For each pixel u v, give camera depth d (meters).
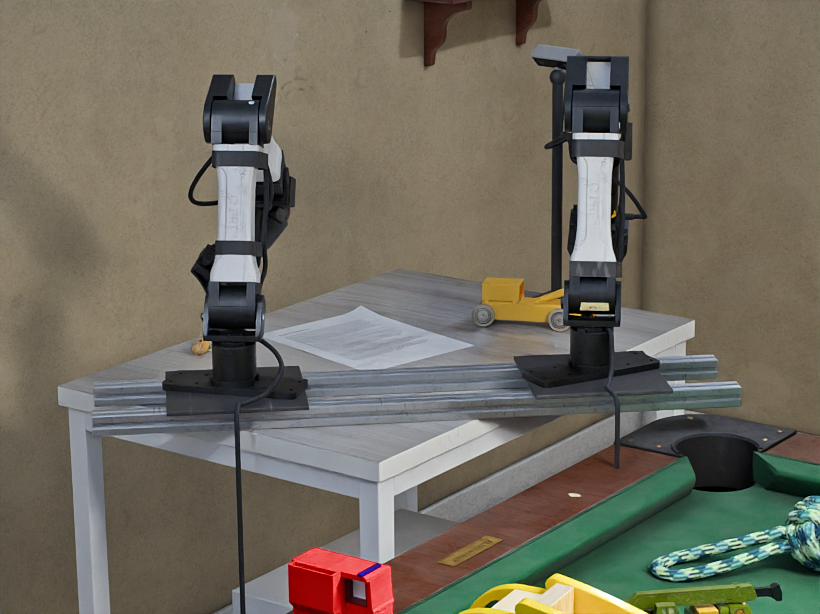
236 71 4.273
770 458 3.158
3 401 3.897
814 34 5.248
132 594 4.252
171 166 4.162
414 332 3.582
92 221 4.012
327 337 3.559
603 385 3.181
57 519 4.052
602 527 2.909
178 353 3.483
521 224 5.176
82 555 3.388
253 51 4.305
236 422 3.040
